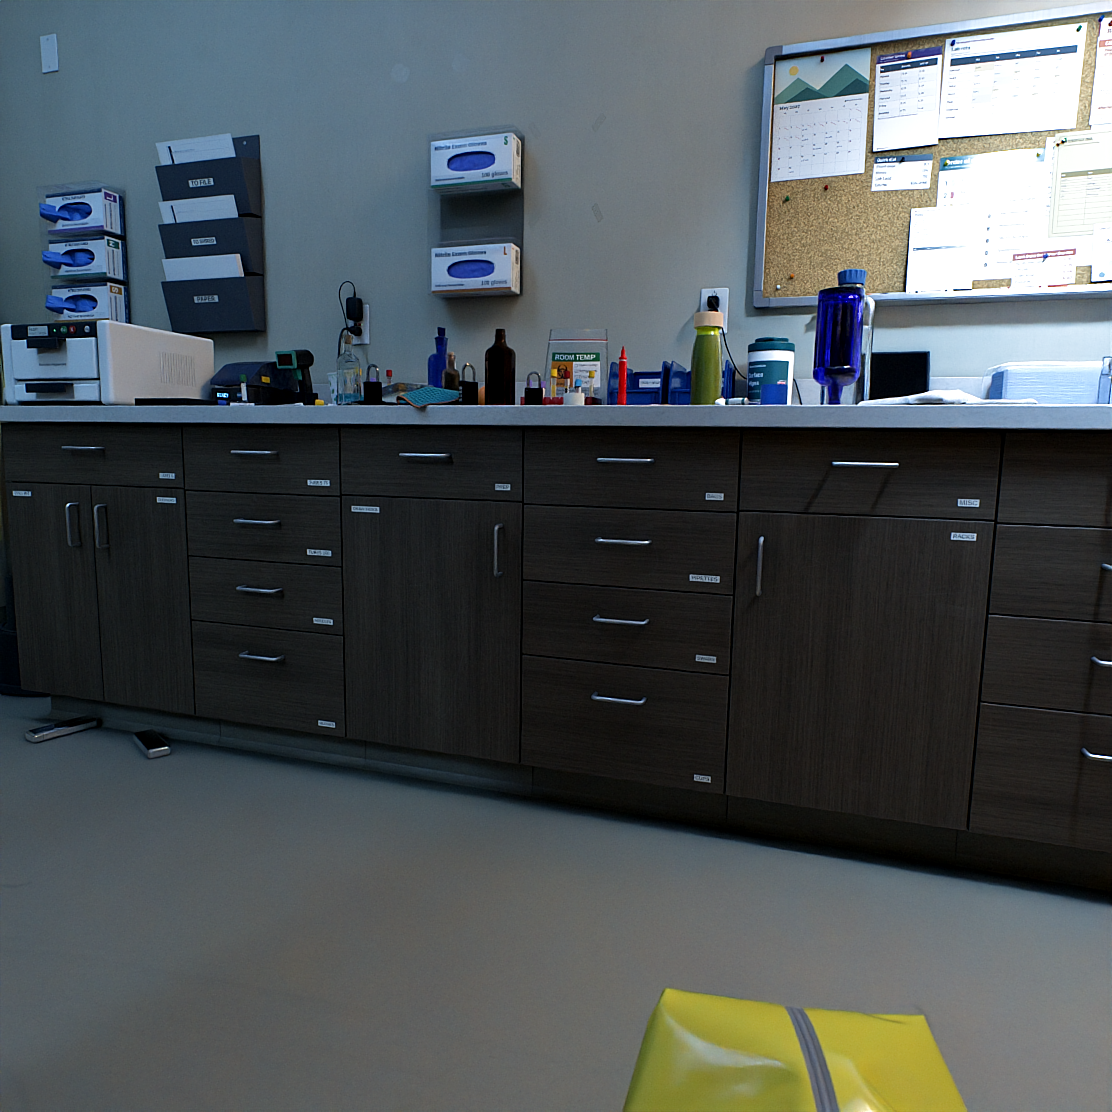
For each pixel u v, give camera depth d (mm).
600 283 2091
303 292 2377
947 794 1406
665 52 1969
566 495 1562
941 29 1754
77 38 2522
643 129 2008
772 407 1396
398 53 2189
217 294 2386
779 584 1453
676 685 1538
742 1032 594
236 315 2393
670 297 2038
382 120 2228
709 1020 612
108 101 2514
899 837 1521
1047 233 1750
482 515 1624
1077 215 1727
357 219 2291
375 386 1667
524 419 1544
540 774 1747
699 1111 561
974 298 1768
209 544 1854
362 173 2268
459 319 2229
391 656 1735
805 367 1956
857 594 1412
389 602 1719
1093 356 1763
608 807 1691
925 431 1345
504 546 1617
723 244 1981
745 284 1977
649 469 1503
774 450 1426
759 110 1917
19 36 2594
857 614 1416
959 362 1848
